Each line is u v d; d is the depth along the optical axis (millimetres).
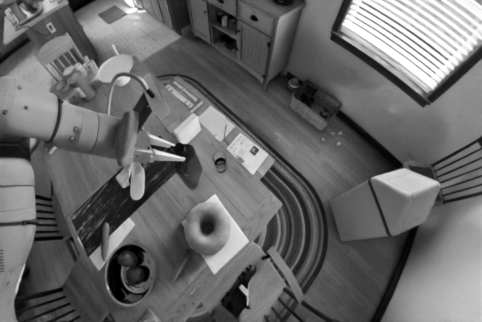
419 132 1447
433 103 1221
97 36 2757
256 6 1485
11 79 149
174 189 914
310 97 2016
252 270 946
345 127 2048
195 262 776
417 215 910
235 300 898
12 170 152
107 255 762
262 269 1029
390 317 1111
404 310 1047
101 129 265
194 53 2512
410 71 1243
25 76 2371
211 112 1493
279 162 1825
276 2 1486
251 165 1301
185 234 757
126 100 1154
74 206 846
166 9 2331
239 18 1728
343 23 1455
